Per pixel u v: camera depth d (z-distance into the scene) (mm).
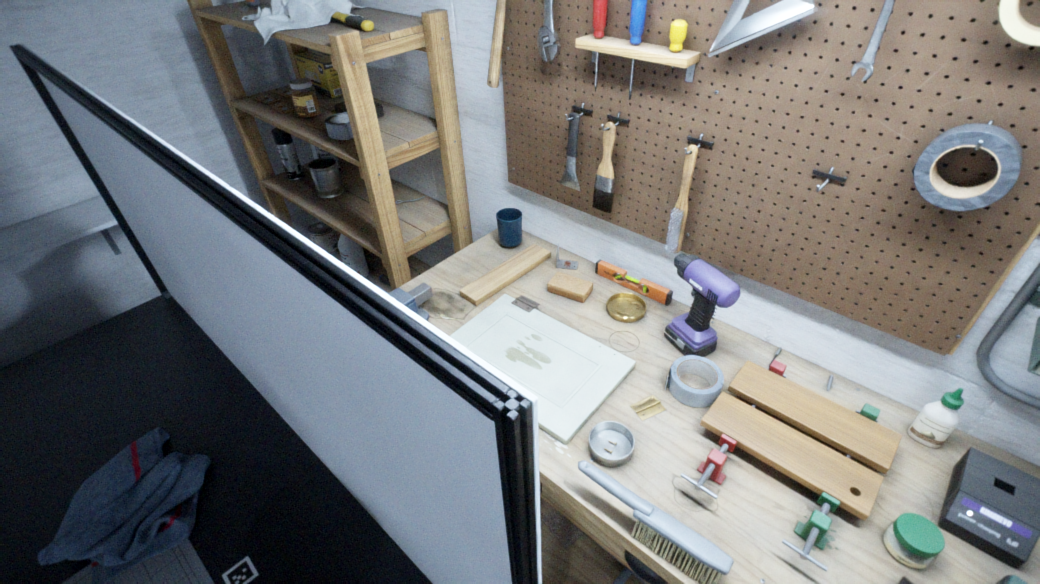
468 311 1357
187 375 1413
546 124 1340
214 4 1926
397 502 830
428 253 2167
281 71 2200
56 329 1966
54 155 1758
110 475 1121
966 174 807
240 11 1636
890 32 784
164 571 1009
